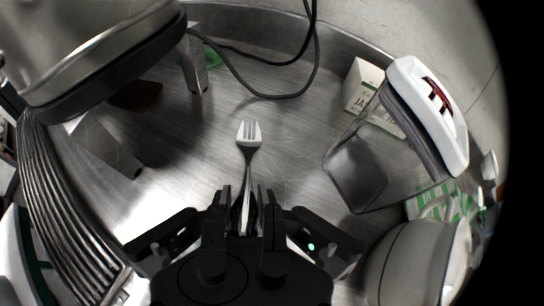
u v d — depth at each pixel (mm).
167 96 280
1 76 52
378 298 55
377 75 205
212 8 314
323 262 59
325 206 166
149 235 81
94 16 71
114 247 143
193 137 231
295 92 266
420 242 52
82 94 98
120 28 91
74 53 77
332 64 278
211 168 205
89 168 213
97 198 187
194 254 70
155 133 239
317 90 267
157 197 188
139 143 232
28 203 148
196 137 230
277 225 81
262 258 57
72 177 205
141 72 125
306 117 236
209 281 50
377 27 177
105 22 80
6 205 737
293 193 180
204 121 244
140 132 242
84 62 87
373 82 220
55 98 92
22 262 77
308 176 189
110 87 111
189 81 257
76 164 218
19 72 56
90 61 90
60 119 103
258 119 240
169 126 244
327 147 207
